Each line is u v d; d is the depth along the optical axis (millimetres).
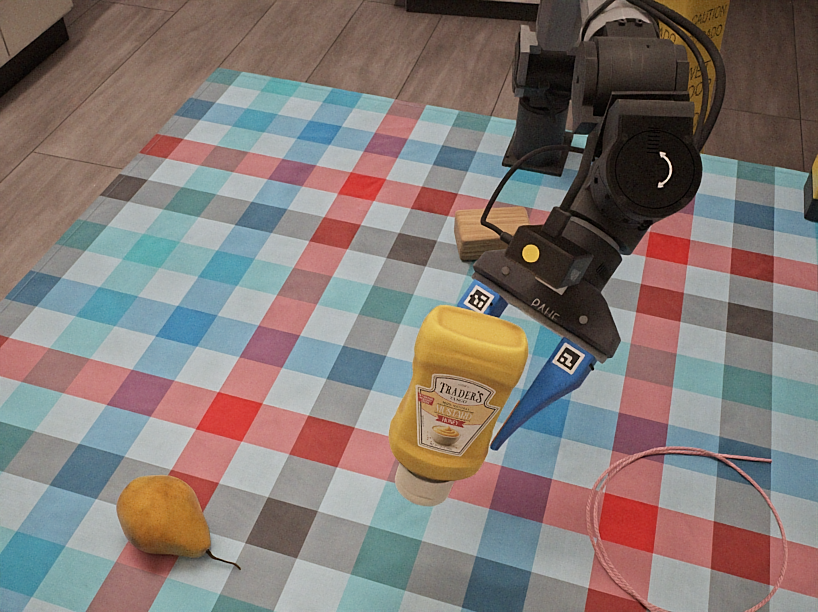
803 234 1036
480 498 769
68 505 758
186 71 2751
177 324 915
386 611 693
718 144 2506
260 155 1134
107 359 879
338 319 924
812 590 712
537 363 884
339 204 1064
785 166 2433
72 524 745
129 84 2690
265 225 1033
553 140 1092
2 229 2189
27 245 2147
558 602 701
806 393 861
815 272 988
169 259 987
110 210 1049
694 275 982
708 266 993
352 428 822
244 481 778
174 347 892
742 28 3013
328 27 2974
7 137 2476
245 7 3069
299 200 1068
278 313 929
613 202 531
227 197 1070
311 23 2992
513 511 760
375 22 3005
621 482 783
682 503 768
